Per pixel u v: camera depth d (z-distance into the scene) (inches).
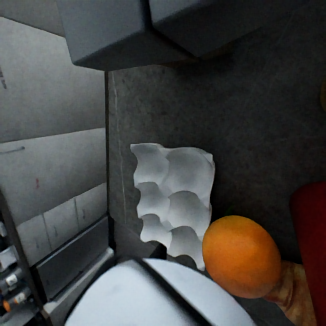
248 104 6.08
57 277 60.23
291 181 6.13
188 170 7.98
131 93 8.65
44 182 44.89
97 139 55.57
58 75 39.24
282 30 5.02
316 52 4.80
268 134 6.05
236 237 5.65
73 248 62.37
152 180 8.47
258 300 8.56
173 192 7.34
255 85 5.79
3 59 30.60
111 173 11.70
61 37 37.23
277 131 5.88
